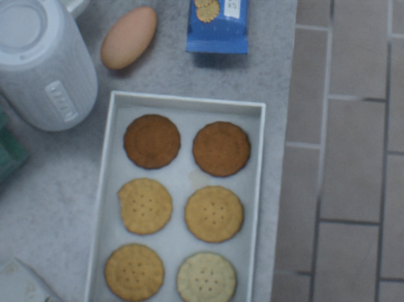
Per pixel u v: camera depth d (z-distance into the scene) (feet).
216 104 2.464
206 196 2.403
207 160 2.451
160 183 2.439
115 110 2.496
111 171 2.452
